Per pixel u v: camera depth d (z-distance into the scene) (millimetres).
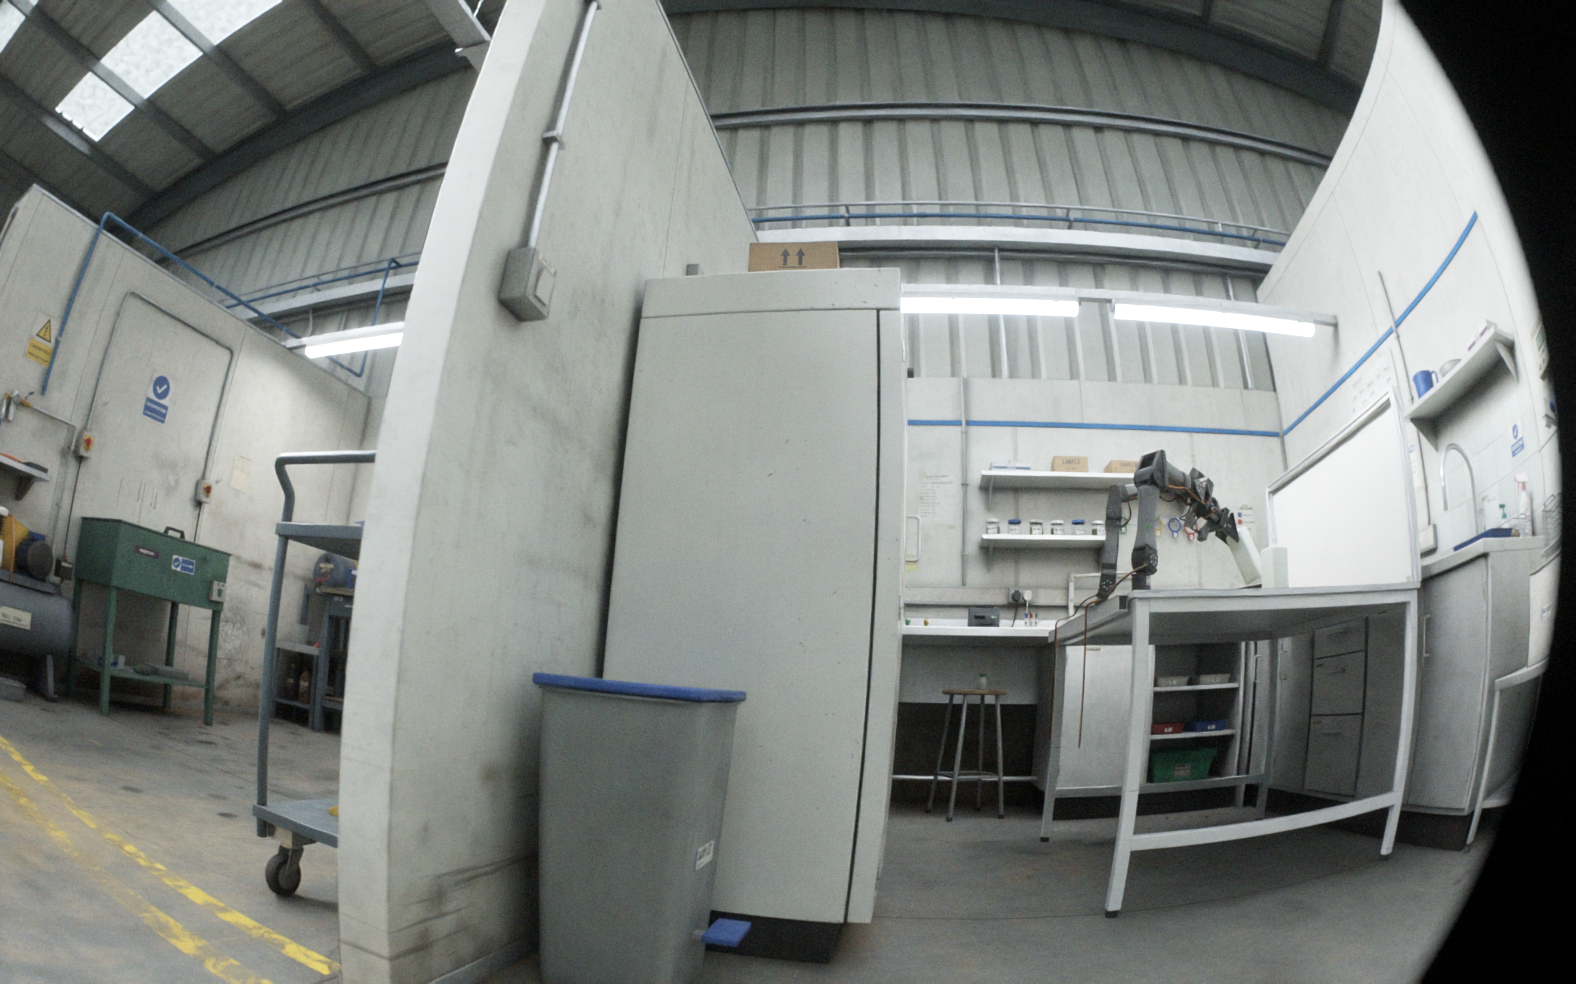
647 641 1612
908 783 3872
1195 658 3540
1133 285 4230
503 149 1193
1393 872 1065
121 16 4469
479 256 1155
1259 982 839
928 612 4064
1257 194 4059
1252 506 3637
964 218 4617
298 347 4532
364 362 5320
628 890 1135
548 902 1164
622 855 1150
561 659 1478
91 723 2336
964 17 5031
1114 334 4184
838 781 1440
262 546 4405
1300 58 3968
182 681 3217
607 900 1139
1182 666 3554
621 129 1692
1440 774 1116
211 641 3396
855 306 1668
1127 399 4012
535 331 1353
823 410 1630
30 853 858
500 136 1182
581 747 1205
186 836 1443
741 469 1648
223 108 6570
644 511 1684
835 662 1500
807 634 1528
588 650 1602
